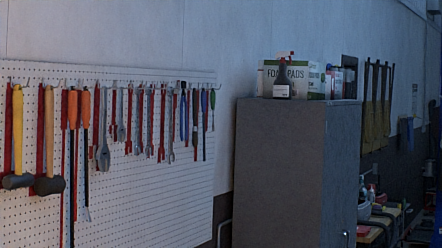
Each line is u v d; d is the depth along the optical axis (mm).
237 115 3852
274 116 3781
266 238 3782
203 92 3410
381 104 7687
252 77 4163
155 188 3064
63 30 2446
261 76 4003
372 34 7385
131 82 2708
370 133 7011
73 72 2479
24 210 2245
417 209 11224
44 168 2339
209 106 3566
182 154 3299
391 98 8161
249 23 4092
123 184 2815
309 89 3847
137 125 2825
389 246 4976
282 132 3764
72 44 2499
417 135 10884
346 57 6298
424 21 11267
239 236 3834
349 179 4268
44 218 2343
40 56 2332
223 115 3781
